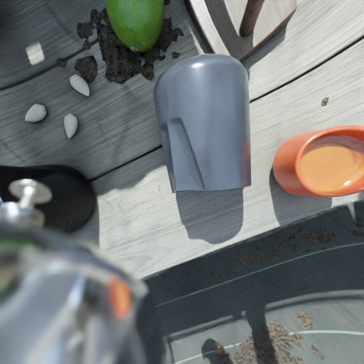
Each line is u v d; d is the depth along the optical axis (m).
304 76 0.226
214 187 0.163
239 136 0.165
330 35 0.222
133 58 0.249
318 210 0.235
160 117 0.183
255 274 1.043
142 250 0.270
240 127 0.165
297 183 0.185
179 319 1.124
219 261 1.064
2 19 0.267
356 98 0.222
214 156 0.160
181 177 0.174
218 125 0.158
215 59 0.155
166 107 0.172
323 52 0.223
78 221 0.242
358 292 0.988
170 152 0.180
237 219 0.248
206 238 0.256
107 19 0.249
